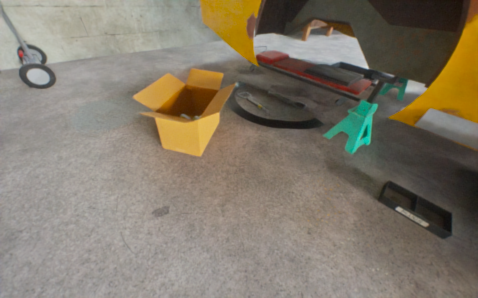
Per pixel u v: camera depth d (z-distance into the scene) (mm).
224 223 605
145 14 1856
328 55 2378
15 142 829
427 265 546
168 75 916
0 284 453
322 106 1282
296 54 2316
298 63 1614
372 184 771
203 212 630
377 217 656
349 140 916
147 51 2018
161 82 857
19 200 621
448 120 500
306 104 1270
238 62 1920
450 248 588
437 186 785
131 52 1950
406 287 501
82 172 726
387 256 558
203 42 2459
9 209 596
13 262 489
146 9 1840
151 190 683
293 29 939
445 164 896
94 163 764
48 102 1101
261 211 646
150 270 494
